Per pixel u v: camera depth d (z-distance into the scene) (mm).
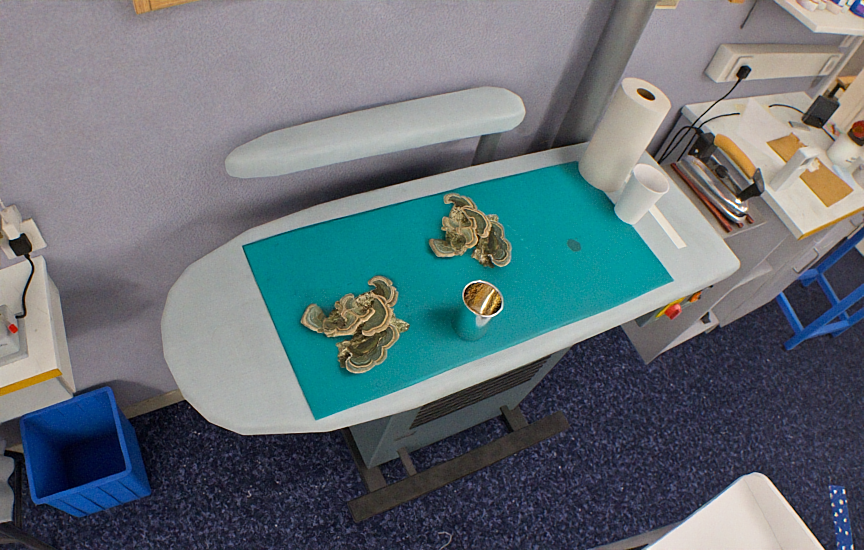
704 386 1804
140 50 729
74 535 1571
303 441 1725
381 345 848
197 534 1583
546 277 931
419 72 954
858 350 1882
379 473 1633
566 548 1544
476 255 943
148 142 887
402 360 850
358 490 1648
